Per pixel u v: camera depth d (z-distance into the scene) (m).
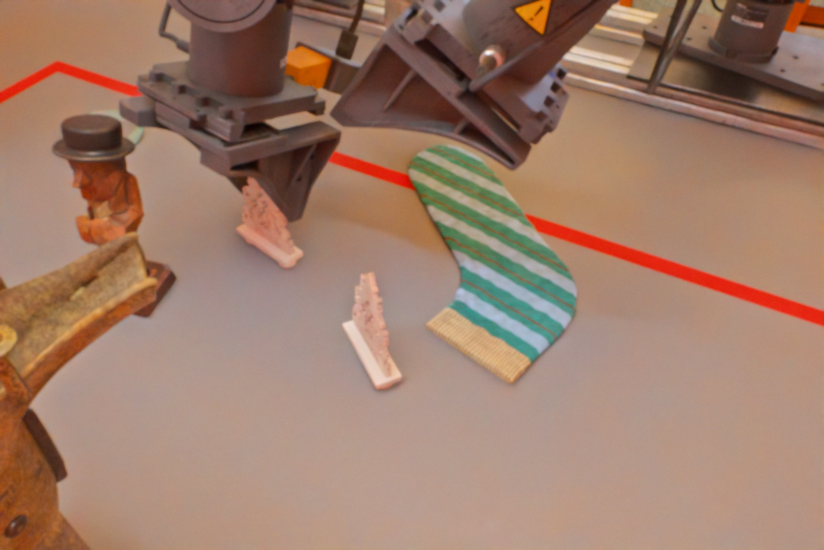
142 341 0.461
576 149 0.653
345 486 0.392
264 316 0.482
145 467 0.395
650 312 0.502
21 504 0.248
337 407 0.430
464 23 0.355
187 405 0.426
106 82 0.702
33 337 0.243
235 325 0.475
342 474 0.397
